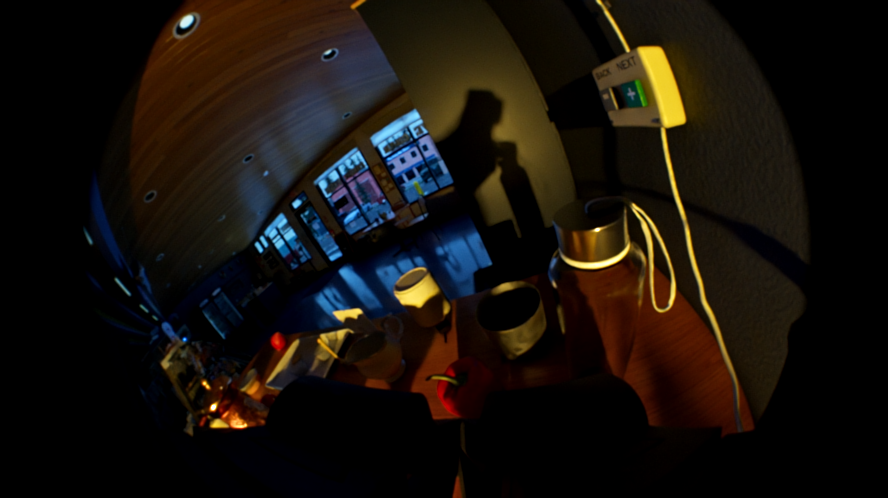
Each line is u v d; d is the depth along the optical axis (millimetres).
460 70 494
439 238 3765
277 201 4992
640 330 214
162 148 558
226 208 2722
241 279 6248
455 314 458
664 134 141
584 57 220
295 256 6473
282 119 1991
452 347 377
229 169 1915
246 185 2745
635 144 230
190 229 1960
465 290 2096
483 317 329
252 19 422
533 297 316
